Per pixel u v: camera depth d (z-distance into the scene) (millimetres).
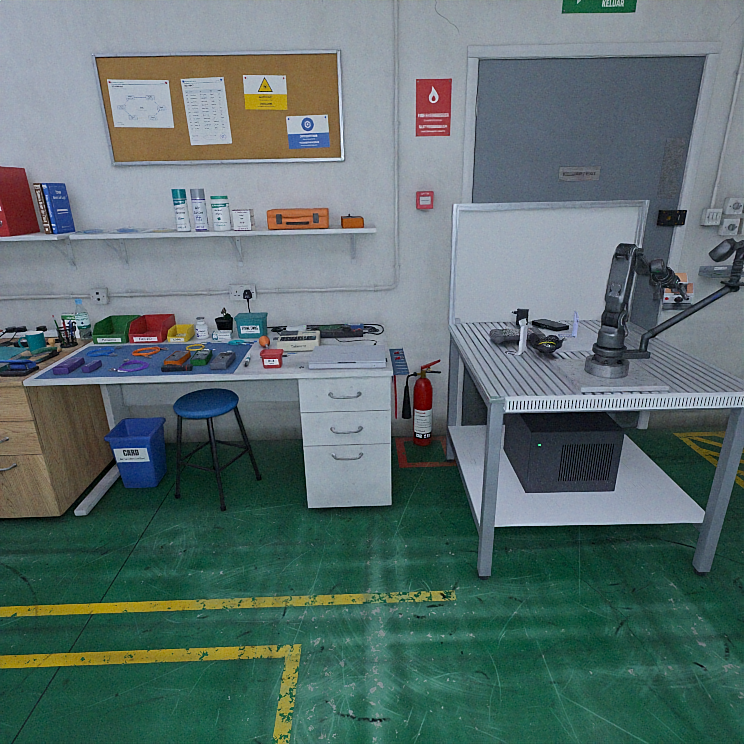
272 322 2886
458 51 2436
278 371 2176
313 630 1783
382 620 1819
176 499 2560
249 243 2728
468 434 2666
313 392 2205
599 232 2457
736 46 2461
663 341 2242
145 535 2296
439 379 3040
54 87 2443
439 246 2761
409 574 2032
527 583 1973
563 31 2419
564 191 2680
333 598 1920
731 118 2554
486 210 2420
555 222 2440
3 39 2368
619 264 1703
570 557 2106
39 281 2768
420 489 2601
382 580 2004
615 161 2634
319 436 2282
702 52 2457
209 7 2346
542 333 2251
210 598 1933
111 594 1963
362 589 1961
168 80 2435
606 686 1563
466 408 3115
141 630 1798
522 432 2171
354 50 2423
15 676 1636
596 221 2439
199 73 2428
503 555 2125
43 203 2439
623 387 1705
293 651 1703
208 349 2477
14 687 1600
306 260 2768
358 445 2304
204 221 2444
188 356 2358
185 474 2785
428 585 1974
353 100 2498
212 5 2344
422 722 1469
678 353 2081
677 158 2636
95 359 2379
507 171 2637
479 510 2040
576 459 2089
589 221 2439
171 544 2234
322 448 2304
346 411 2245
